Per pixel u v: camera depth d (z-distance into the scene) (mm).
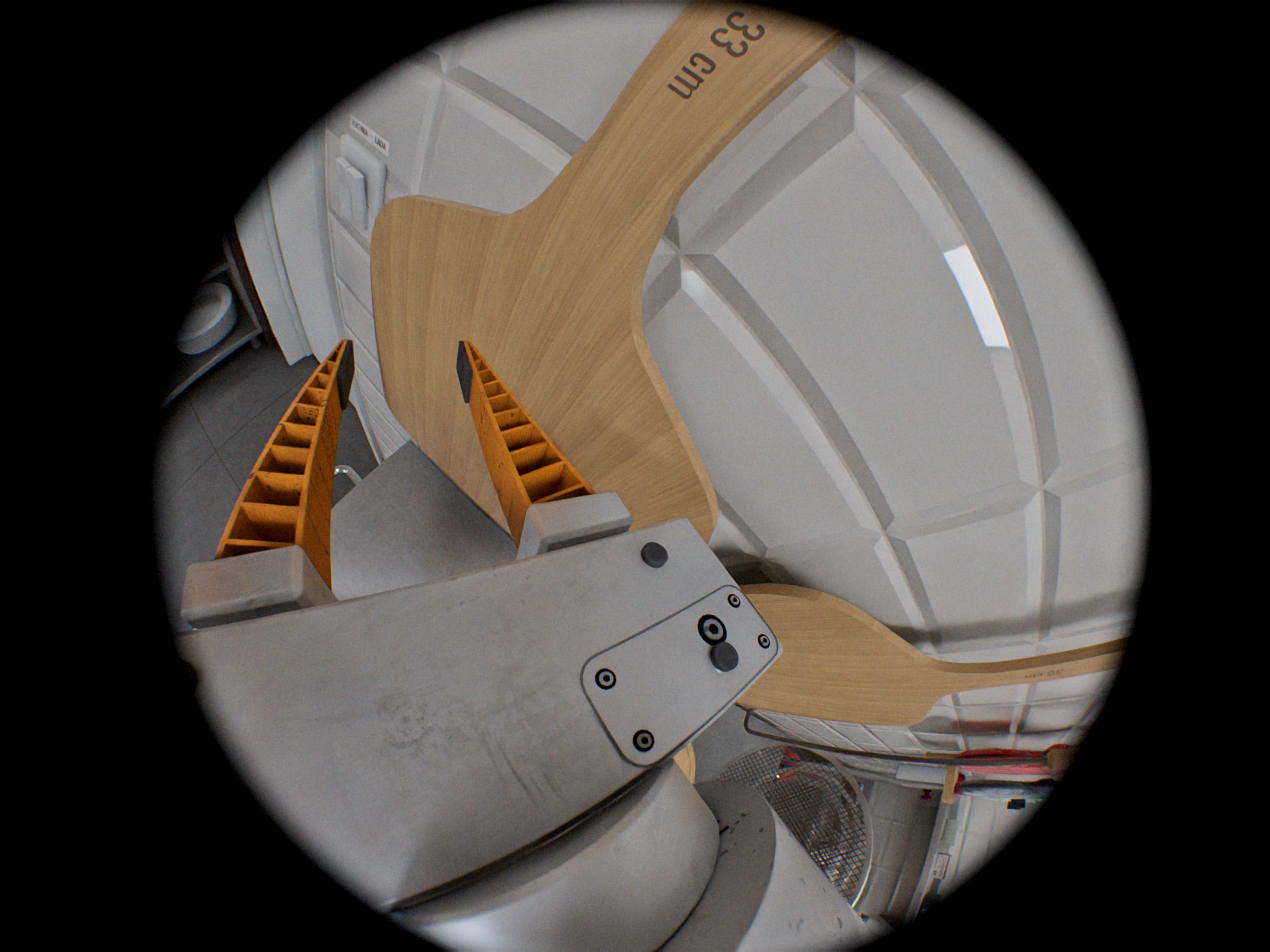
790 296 115
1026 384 79
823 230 90
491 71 70
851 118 54
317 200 156
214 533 553
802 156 73
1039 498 99
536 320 135
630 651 51
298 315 723
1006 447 99
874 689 239
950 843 428
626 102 56
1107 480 67
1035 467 94
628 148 67
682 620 61
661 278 135
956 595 170
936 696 198
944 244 69
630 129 62
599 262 102
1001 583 141
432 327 174
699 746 578
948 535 147
